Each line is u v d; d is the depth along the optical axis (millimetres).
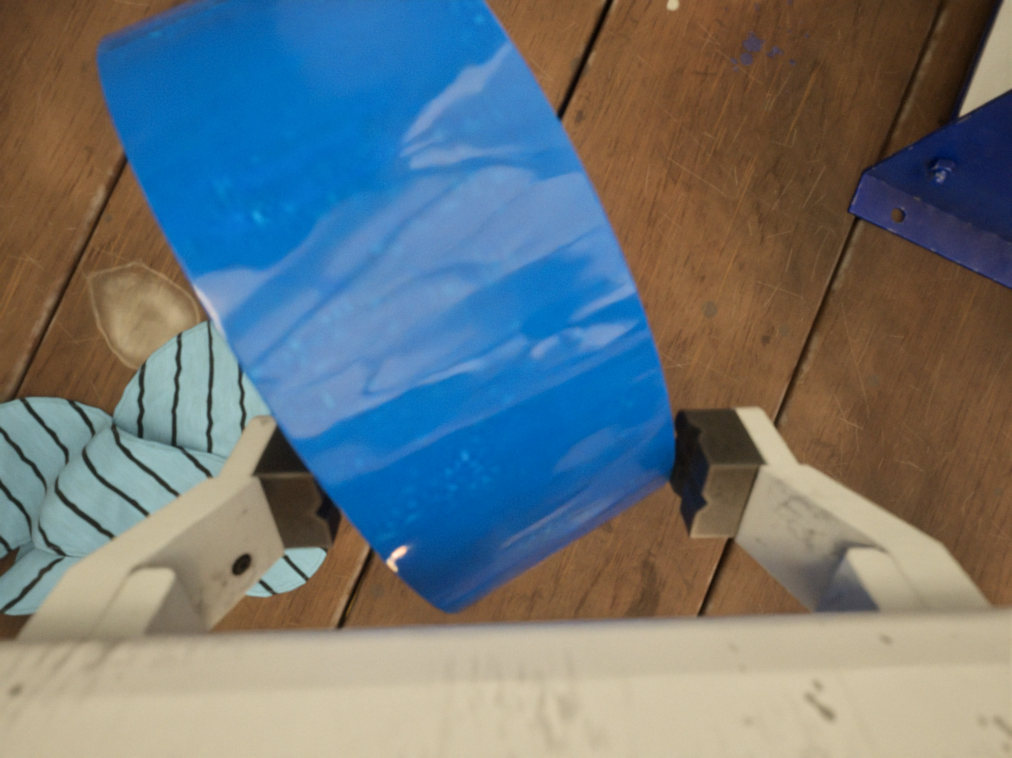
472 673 51
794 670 51
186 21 75
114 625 62
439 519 77
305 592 365
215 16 75
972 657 53
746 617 58
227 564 83
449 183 66
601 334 74
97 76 360
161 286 361
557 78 385
